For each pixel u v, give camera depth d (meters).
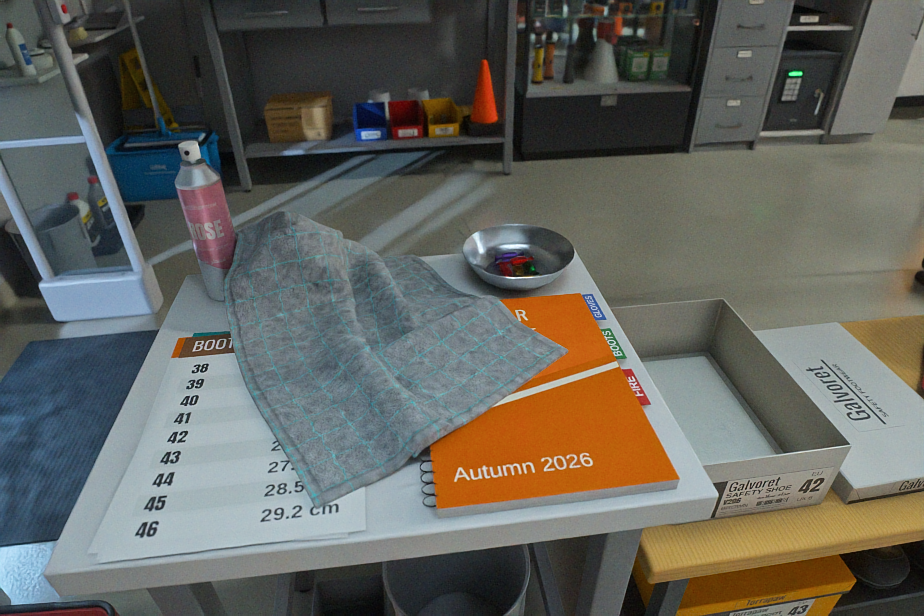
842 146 3.331
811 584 0.901
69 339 1.888
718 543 0.752
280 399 0.599
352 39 3.103
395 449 0.536
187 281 0.806
